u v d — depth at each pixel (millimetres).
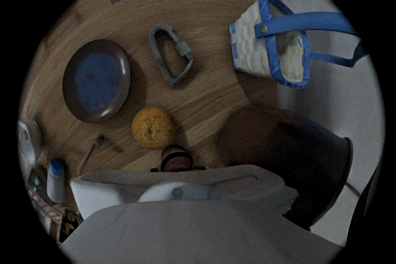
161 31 109
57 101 61
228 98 223
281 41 155
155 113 145
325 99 208
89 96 95
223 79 196
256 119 179
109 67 95
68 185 106
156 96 156
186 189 55
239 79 213
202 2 99
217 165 315
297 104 346
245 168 114
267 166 129
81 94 85
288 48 152
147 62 126
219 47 160
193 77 169
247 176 93
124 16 68
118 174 85
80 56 58
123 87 116
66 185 102
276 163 120
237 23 114
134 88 134
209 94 198
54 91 50
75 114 85
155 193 51
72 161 108
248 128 181
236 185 79
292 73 174
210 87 192
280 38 151
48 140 59
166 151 195
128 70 107
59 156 84
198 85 180
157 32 108
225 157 223
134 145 172
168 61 139
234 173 102
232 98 227
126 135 158
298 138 110
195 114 204
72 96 75
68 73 55
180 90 170
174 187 53
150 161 203
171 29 104
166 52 130
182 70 156
